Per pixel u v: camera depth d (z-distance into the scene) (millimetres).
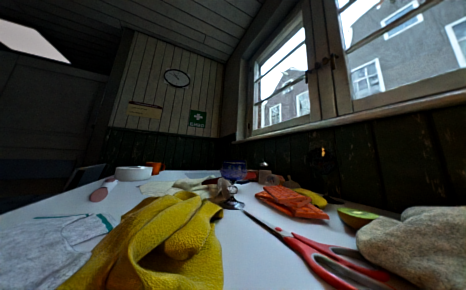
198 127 1485
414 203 296
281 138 686
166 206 174
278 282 117
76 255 119
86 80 1323
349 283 119
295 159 591
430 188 281
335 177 441
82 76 1306
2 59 1095
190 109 1482
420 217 129
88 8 1175
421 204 288
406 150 317
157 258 135
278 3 894
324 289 112
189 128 1440
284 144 662
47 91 1184
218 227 205
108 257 110
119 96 1204
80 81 1298
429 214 128
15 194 1012
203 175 773
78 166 1193
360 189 381
